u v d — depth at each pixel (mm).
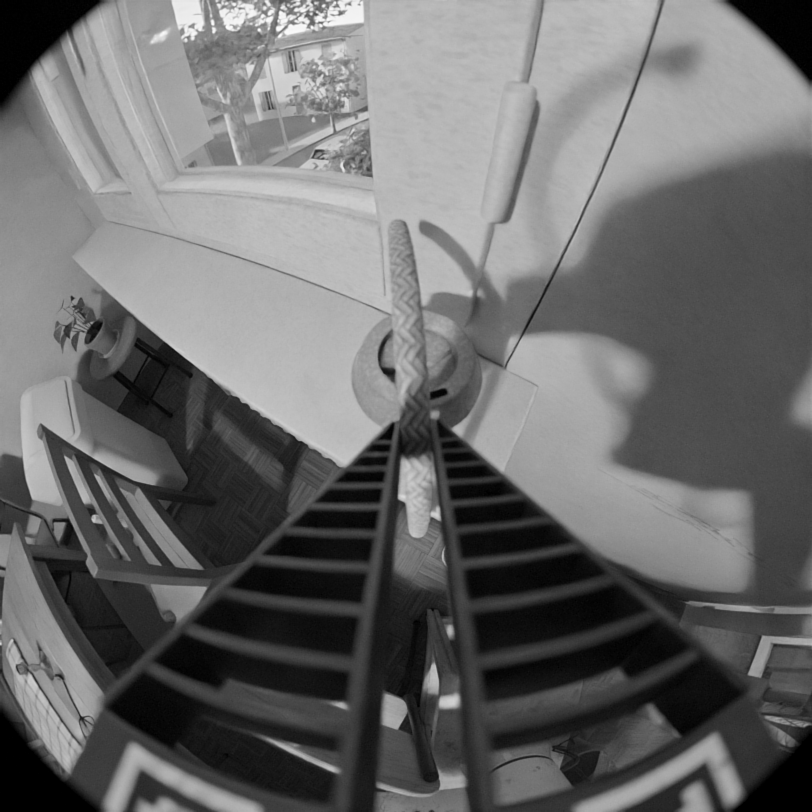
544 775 216
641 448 276
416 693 820
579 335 211
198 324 320
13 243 297
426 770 207
